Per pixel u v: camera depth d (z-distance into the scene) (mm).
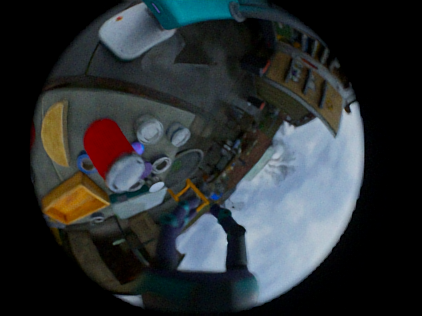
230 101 1911
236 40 756
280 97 1693
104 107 118
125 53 262
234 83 1563
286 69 655
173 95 1001
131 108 166
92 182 157
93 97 87
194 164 951
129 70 492
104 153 85
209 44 693
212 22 403
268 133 7235
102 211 243
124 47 223
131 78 560
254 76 1821
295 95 718
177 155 590
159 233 50
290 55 481
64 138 55
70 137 76
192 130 1711
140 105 177
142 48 306
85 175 132
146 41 277
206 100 1426
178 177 921
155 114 222
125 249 2216
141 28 168
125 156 96
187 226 6146
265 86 1795
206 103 1475
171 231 55
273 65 769
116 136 110
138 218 2153
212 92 1380
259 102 2195
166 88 879
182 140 305
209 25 440
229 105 2005
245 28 545
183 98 1126
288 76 642
